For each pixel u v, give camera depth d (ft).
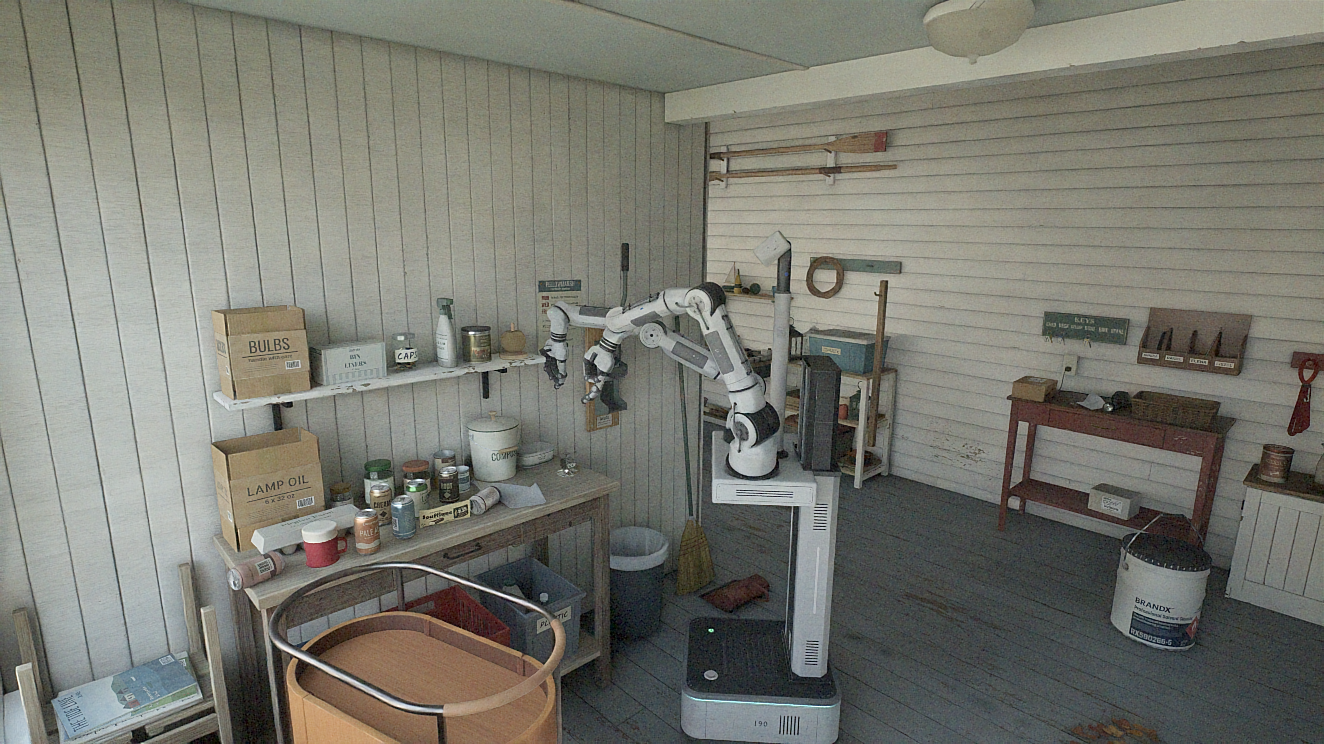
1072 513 13.868
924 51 7.287
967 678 9.189
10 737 5.286
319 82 6.889
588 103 9.160
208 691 6.241
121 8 5.767
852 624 10.403
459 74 7.875
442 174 7.923
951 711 8.560
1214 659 9.656
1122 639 10.100
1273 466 10.766
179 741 5.906
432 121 7.745
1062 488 13.677
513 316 8.882
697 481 12.129
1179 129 11.821
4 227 5.488
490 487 7.602
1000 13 5.574
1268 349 11.374
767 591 11.034
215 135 6.361
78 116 5.688
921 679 9.162
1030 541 13.212
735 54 7.693
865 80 7.807
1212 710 8.634
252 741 7.277
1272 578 10.791
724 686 7.672
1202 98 11.515
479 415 8.763
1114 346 12.968
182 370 6.473
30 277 5.639
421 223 7.842
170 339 6.369
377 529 6.474
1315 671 9.418
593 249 9.606
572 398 9.768
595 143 9.343
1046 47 6.468
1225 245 11.572
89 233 5.854
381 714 5.071
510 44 7.356
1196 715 8.540
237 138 6.484
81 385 5.974
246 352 6.343
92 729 5.633
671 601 10.975
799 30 6.703
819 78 8.221
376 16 6.396
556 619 5.230
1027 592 11.370
